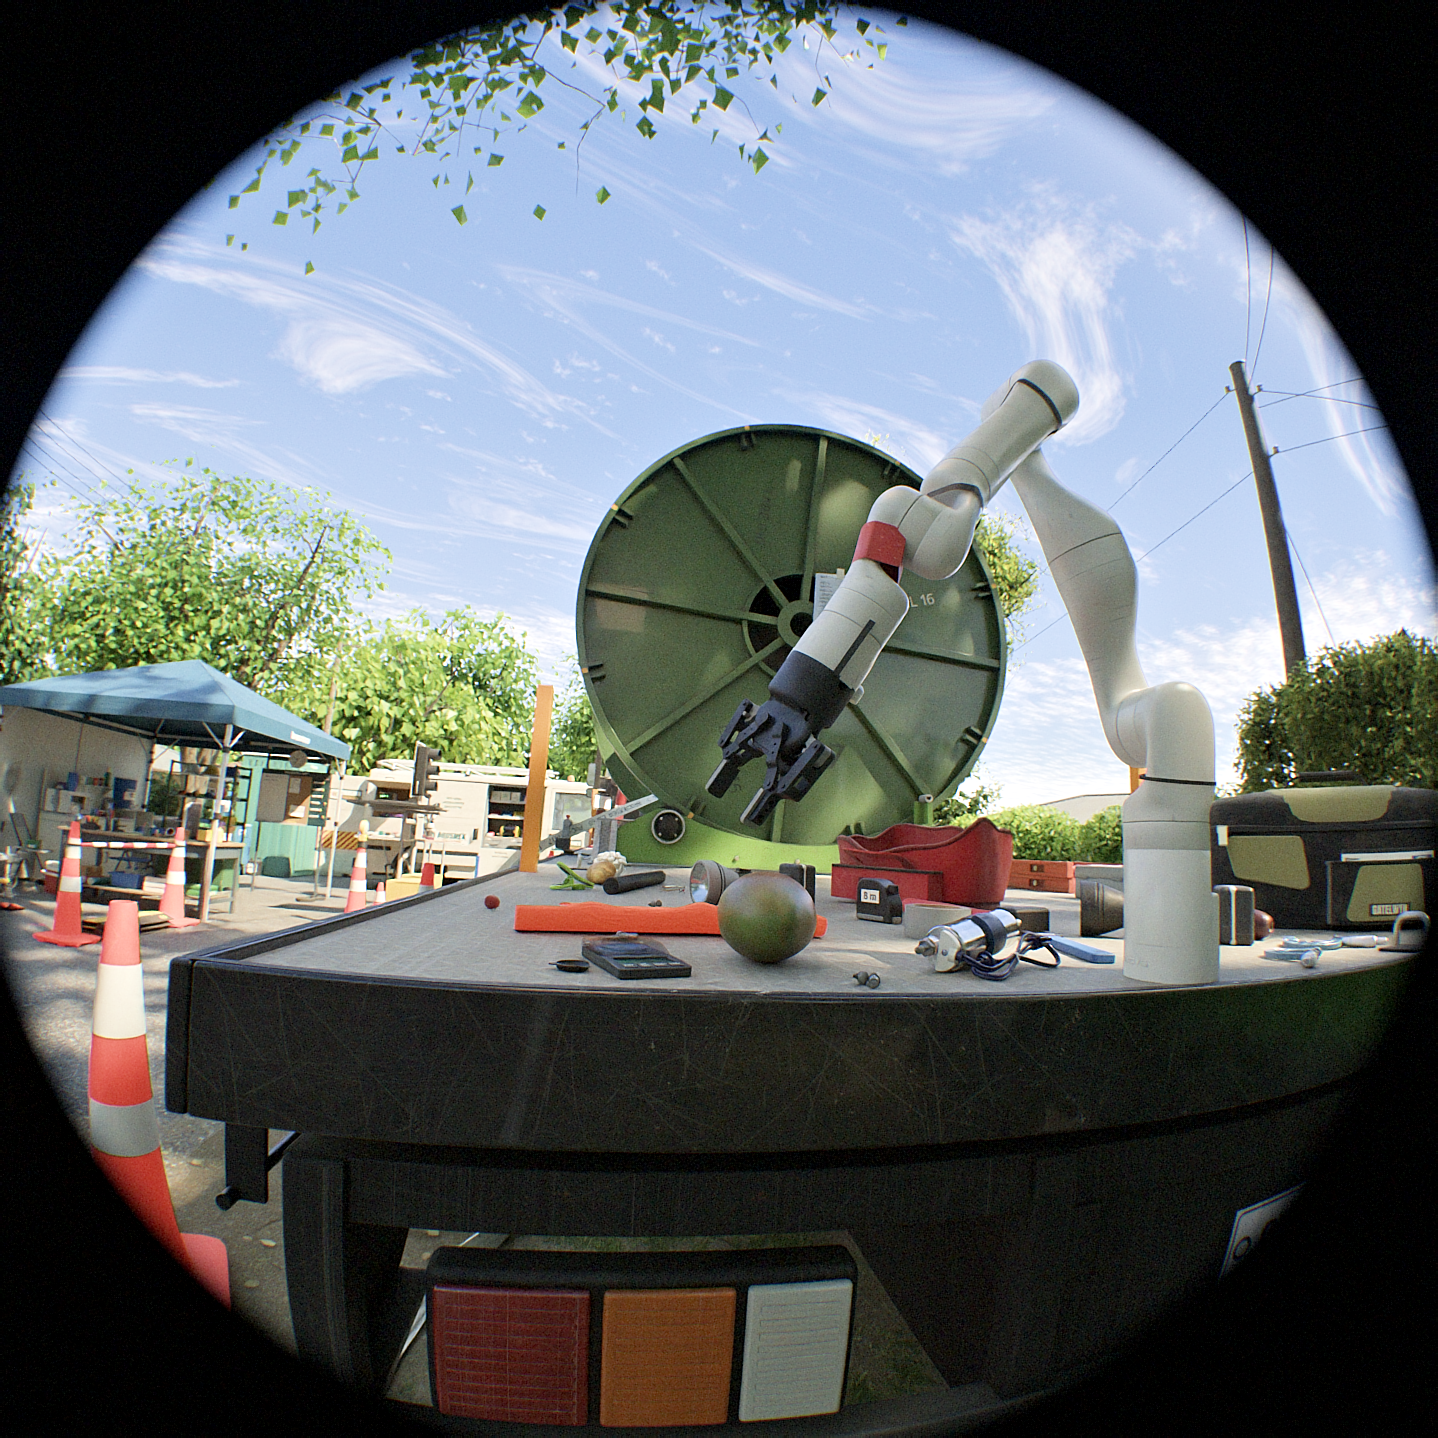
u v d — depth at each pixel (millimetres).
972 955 695
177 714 5969
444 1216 507
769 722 640
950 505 650
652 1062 479
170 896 5373
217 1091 430
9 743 5876
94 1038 1077
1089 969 724
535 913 814
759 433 3560
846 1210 553
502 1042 466
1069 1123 515
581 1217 523
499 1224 512
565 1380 490
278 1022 445
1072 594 737
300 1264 472
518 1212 516
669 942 813
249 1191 483
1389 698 4681
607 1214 526
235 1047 437
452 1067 459
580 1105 467
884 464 3641
